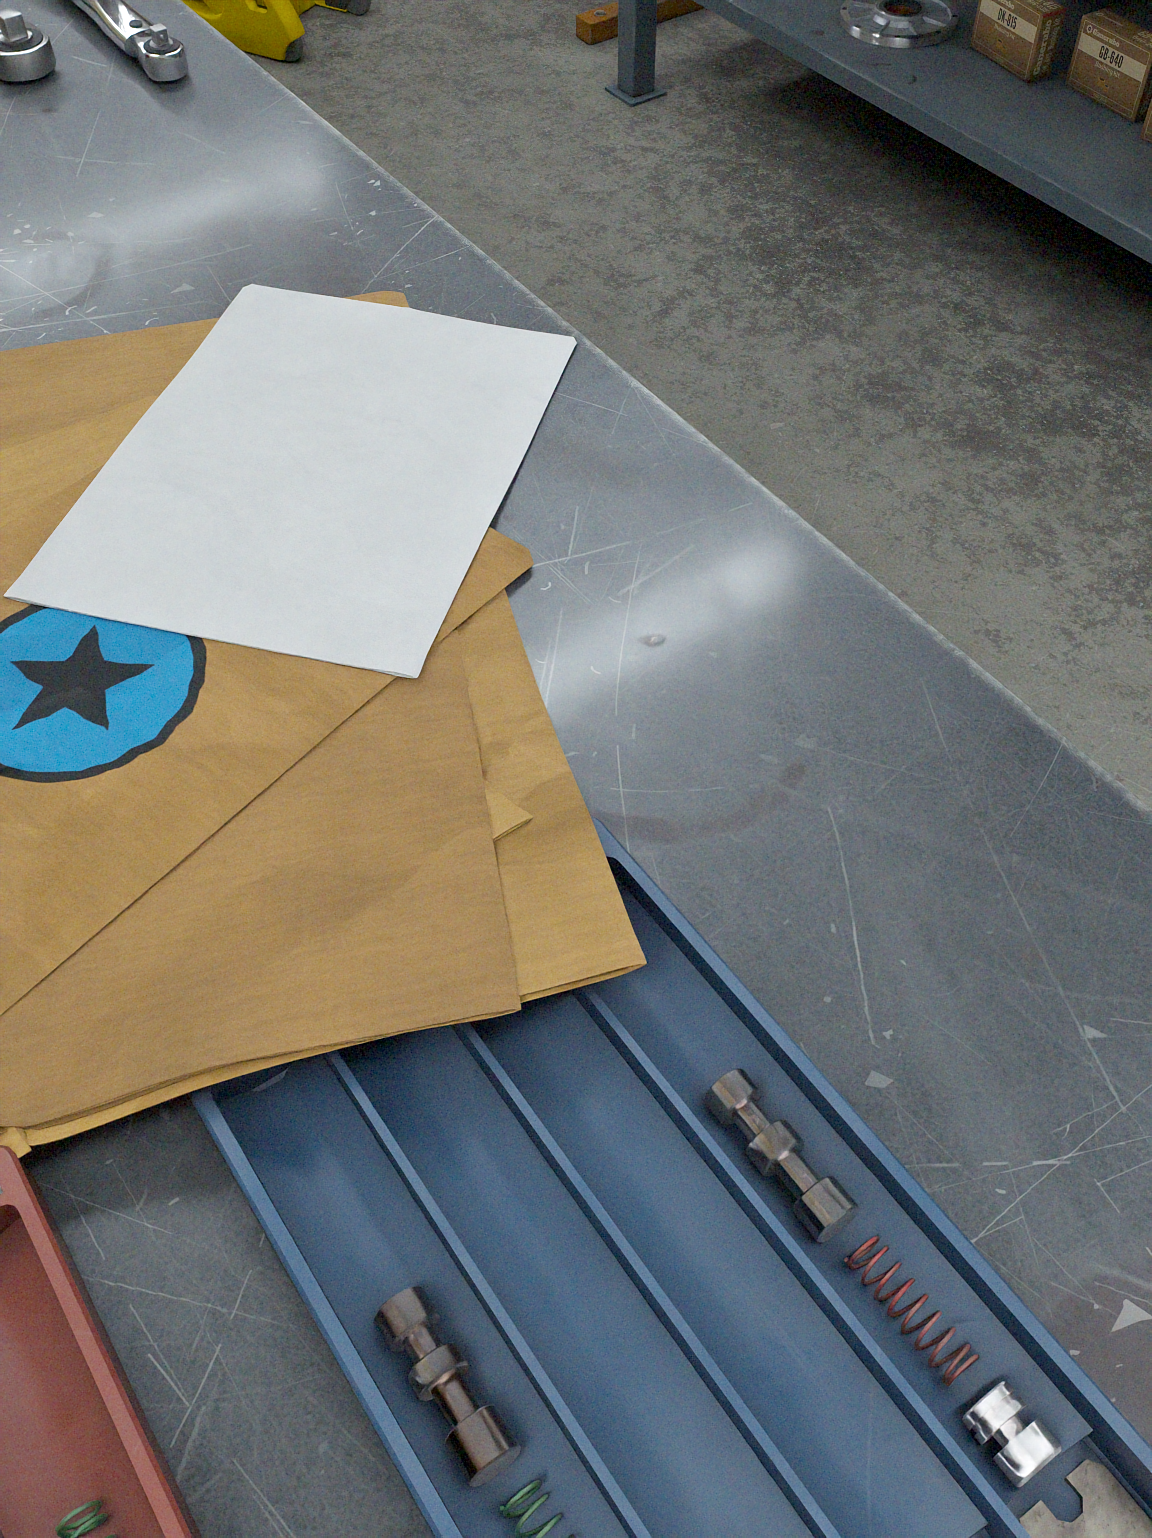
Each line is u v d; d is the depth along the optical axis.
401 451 0.497
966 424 1.910
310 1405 0.301
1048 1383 0.293
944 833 0.394
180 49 0.674
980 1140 0.337
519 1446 0.284
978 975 0.365
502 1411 0.294
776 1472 0.278
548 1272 0.314
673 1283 0.309
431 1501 0.273
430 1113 0.338
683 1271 0.313
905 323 2.060
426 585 0.451
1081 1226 0.323
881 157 2.364
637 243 2.204
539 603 0.453
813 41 2.154
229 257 0.584
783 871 0.386
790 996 0.362
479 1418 0.284
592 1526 0.279
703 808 0.400
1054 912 0.377
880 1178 0.320
